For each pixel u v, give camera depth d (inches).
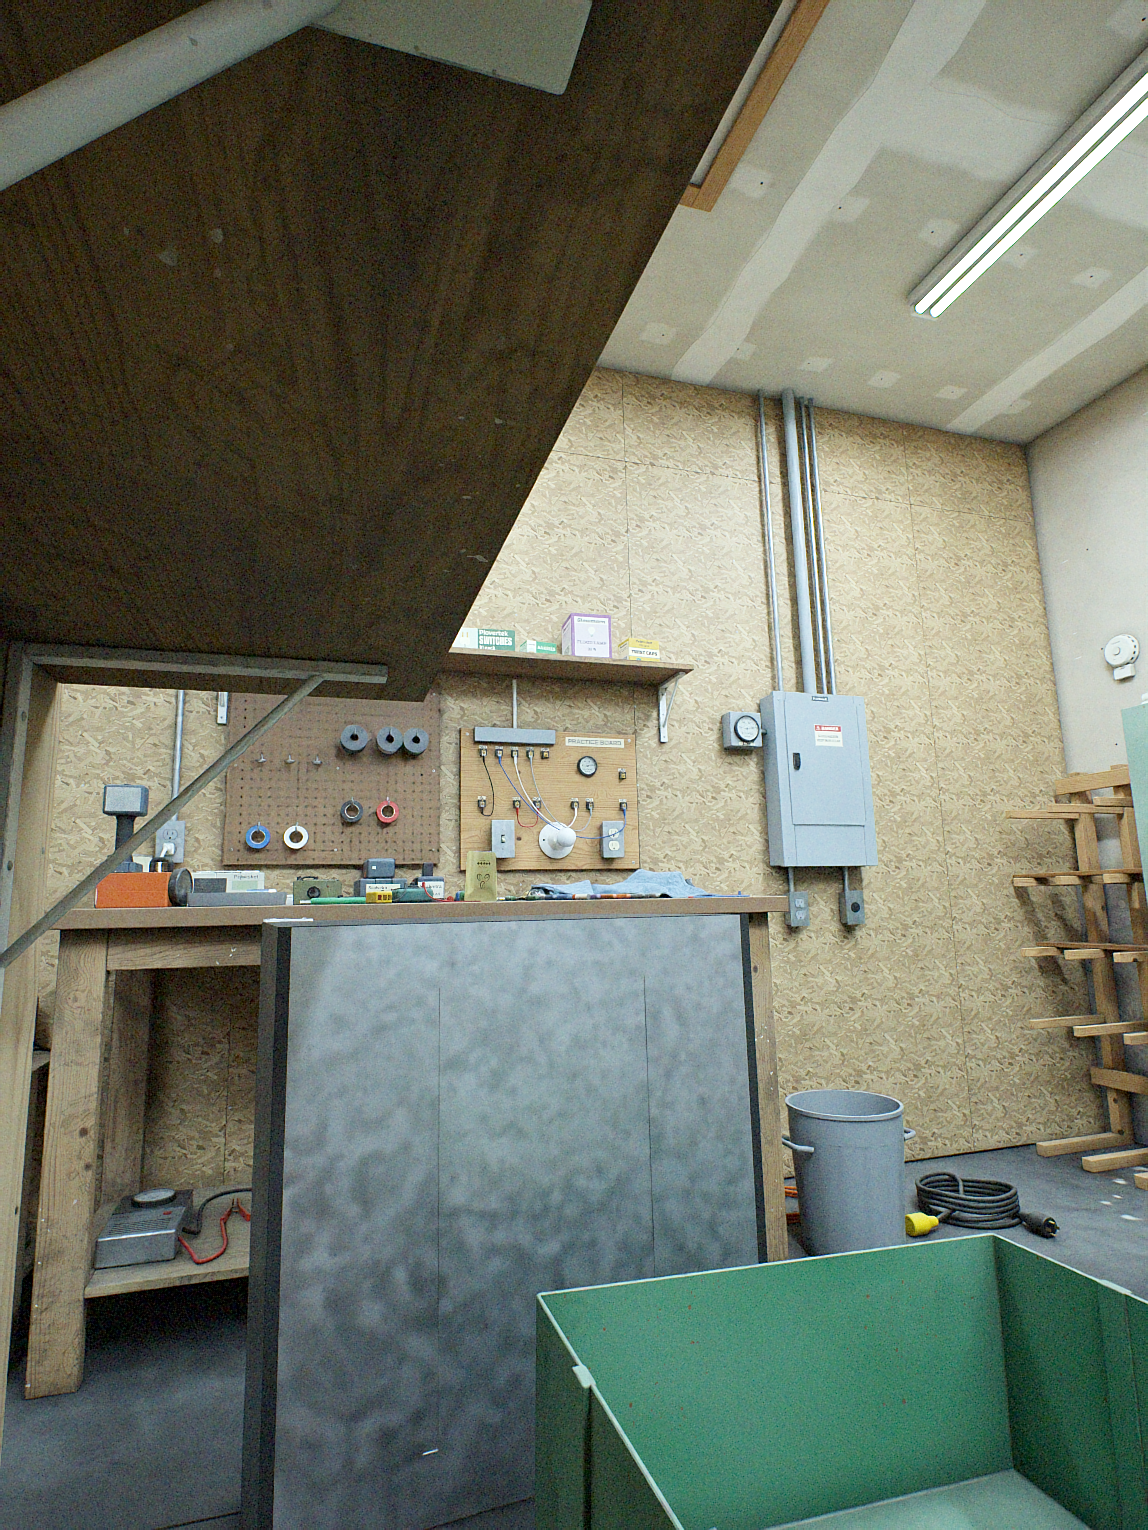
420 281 10.93
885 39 71.00
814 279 98.77
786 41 70.46
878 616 120.98
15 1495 48.55
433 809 95.72
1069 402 124.42
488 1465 33.32
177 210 9.72
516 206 9.79
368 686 30.79
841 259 95.73
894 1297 33.87
